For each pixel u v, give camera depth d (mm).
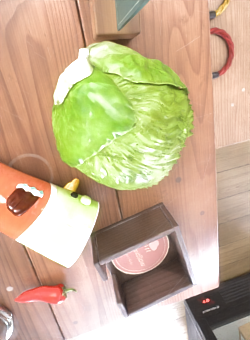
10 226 243
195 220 399
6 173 255
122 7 208
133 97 191
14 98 276
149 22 284
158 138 193
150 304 347
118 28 238
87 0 262
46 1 253
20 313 377
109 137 190
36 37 262
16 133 289
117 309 424
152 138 190
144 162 205
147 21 283
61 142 219
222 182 1330
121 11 214
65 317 402
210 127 349
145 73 196
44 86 280
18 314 377
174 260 403
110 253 306
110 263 376
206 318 1353
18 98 277
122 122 181
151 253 384
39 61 270
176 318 1618
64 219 253
